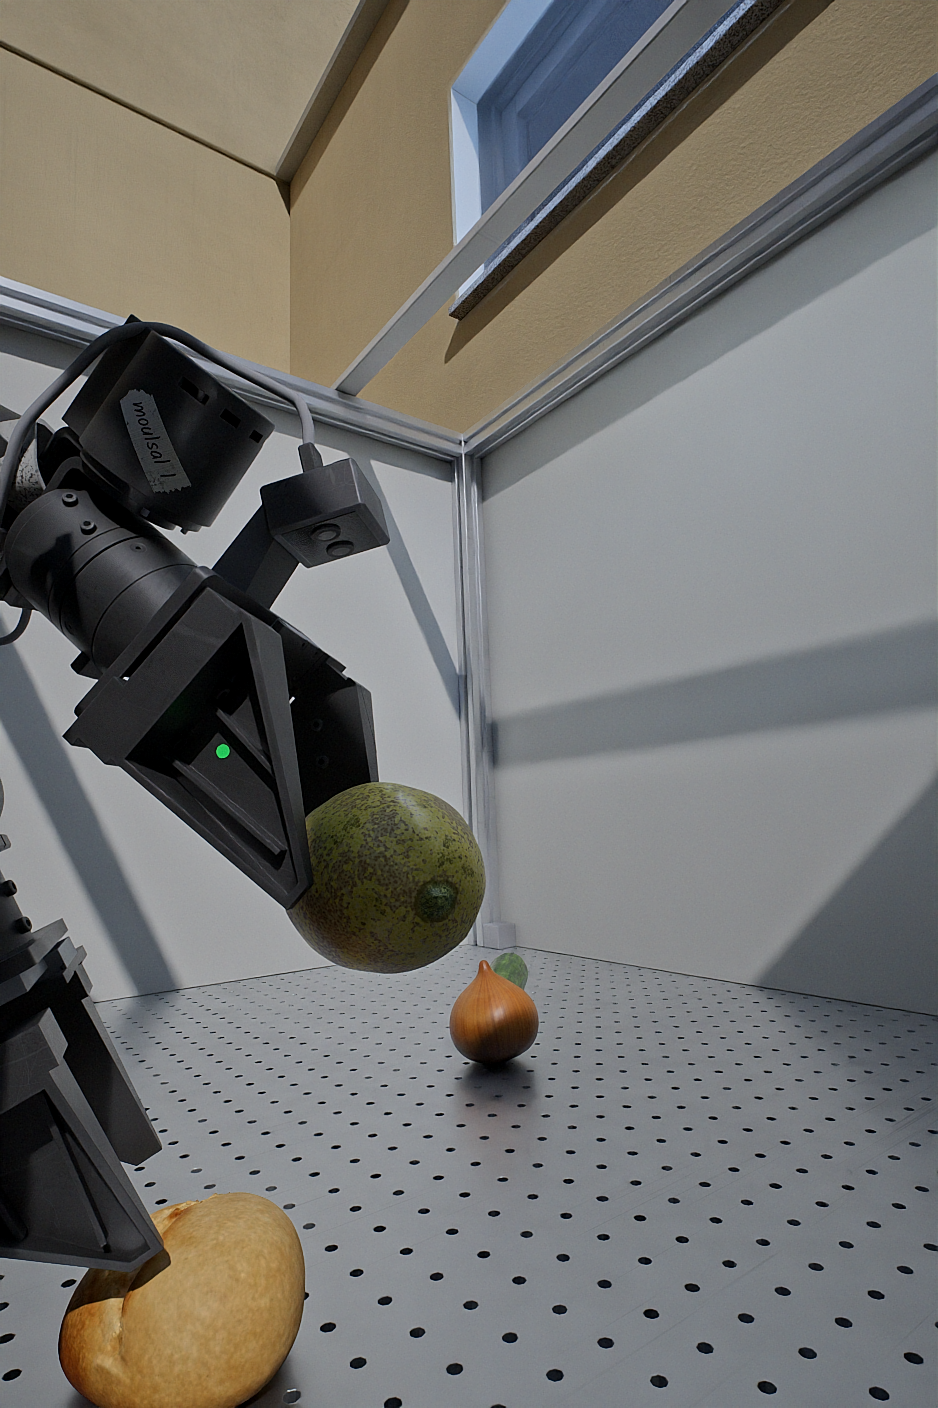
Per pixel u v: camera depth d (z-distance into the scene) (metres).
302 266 2.238
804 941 0.789
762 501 0.863
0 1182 0.229
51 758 0.892
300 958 1.037
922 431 0.724
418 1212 0.375
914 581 0.722
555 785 1.119
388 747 1.172
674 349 0.983
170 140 2.163
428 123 1.651
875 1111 0.474
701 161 1.014
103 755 0.243
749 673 0.863
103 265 1.994
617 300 1.131
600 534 1.074
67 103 2.000
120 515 0.318
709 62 0.994
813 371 0.821
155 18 2.179
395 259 1.741
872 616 0.752
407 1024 0.731
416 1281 0.316
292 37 2.465
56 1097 0.221
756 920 0.836
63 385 0.313
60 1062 0.237
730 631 0.887
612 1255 0.329
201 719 0.263
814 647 0.801
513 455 1.252
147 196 2.096
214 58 2.277
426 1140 0.458
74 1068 0.310
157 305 2.066
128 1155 0.313
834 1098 0.498
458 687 1.272
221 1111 0.520
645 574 1.000
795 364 0.839
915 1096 0.495
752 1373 0.255
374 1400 0.250
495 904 1.202
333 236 2.056
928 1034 0.629
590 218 1.192
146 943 0.923
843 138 0.847
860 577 0.765
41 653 0.902
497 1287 0.309
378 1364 0.267
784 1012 0.719
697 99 1.026
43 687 0.898
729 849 0.870
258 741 0.259
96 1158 0.228
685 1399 0.245
